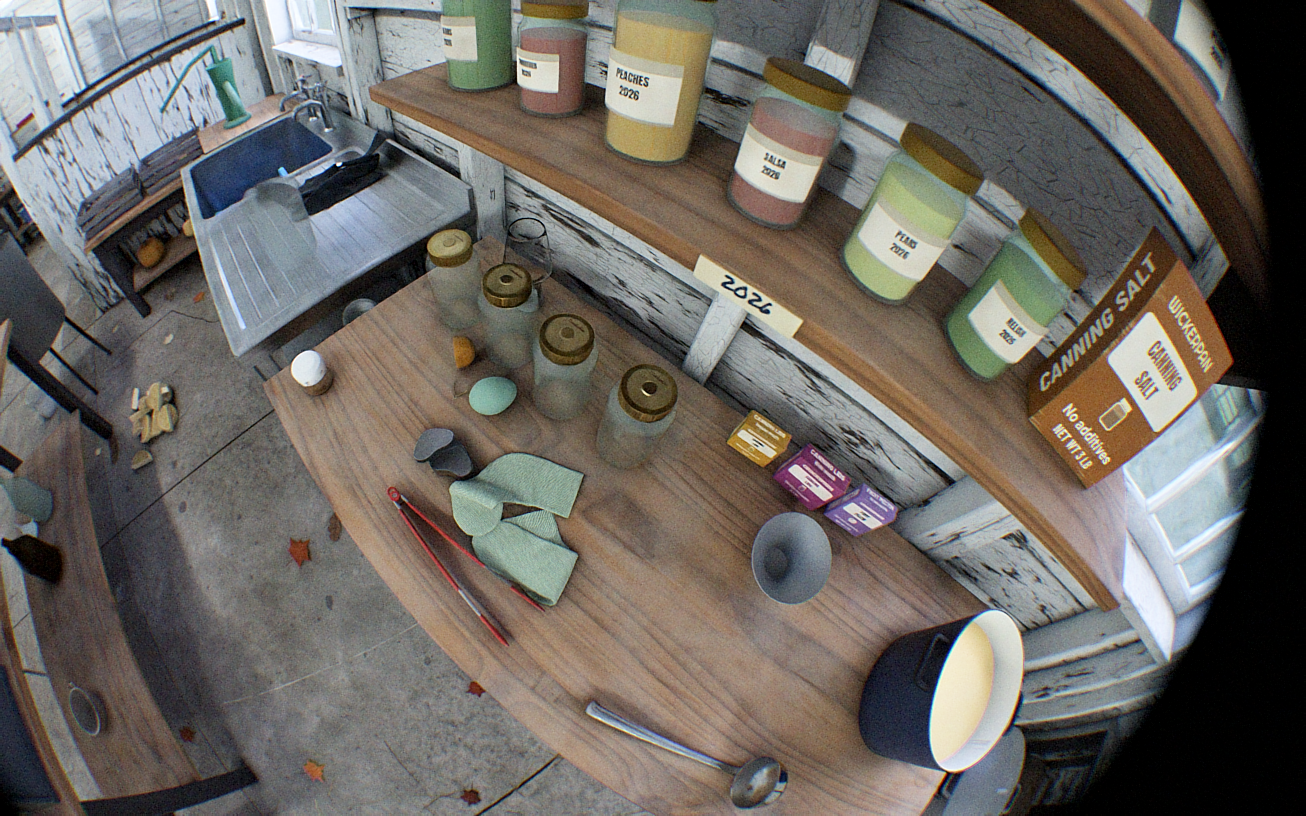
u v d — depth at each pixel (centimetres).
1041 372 18.9
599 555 51.5
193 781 33.9
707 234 30.9
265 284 79.3
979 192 29.3
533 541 52.2
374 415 64.9
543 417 65.8
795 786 23.8
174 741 41.9
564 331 55.2
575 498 57.1
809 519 47.2
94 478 115.4
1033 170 22.2
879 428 55.8
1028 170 22.8
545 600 47.0
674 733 33.6
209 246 87.8
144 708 45.2
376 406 66.0
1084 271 11.6
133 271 182.7
